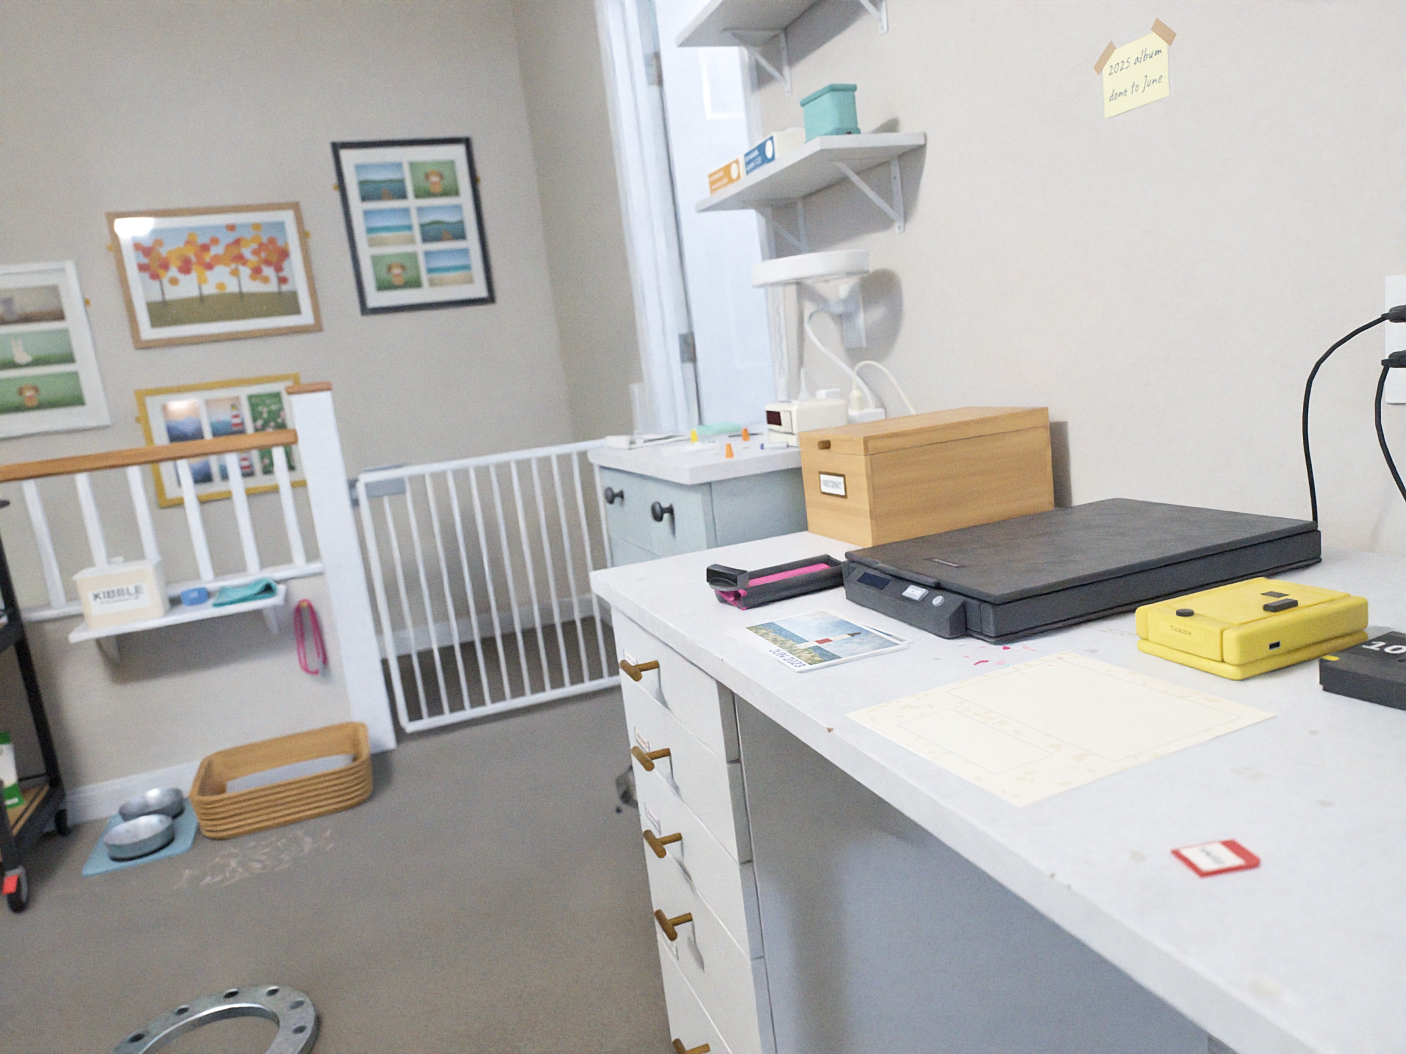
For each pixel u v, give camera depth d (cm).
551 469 402.1
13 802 239.2
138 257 342.1
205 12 341.0
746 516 143.1
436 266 376.2
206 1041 162.6
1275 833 47.7
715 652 87.9
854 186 169.4
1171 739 59.0
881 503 121.6
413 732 298.4
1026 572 85.3
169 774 266.6
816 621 92.6
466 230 378.4
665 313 288.0
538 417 397.7
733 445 162.8
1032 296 132.4
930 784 57.3
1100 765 56.8
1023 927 111.2
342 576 276.3
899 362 165.8
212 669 267.7
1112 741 59.8
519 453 289.9
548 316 394.1
